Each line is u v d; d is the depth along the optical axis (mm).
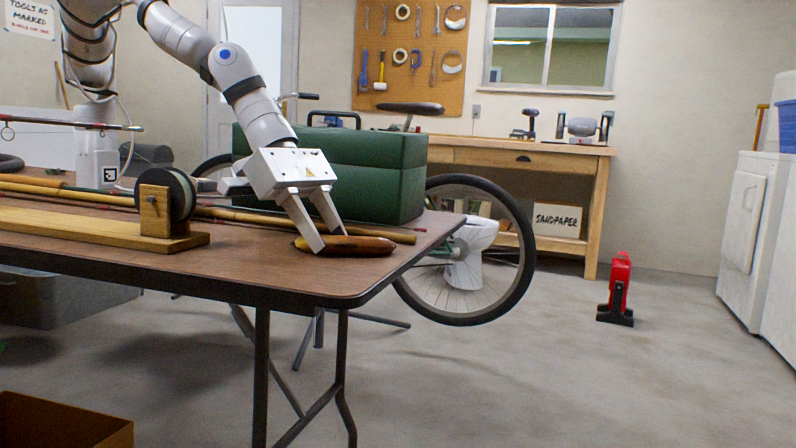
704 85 3938
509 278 3662
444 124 4524
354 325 2641
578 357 2441
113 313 2609
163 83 5270
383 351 2364
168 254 820
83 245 842
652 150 4094
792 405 2142
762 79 3834
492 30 4414
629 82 4075
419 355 2347
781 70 3795
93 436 1413
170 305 2758
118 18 1125
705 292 3646
